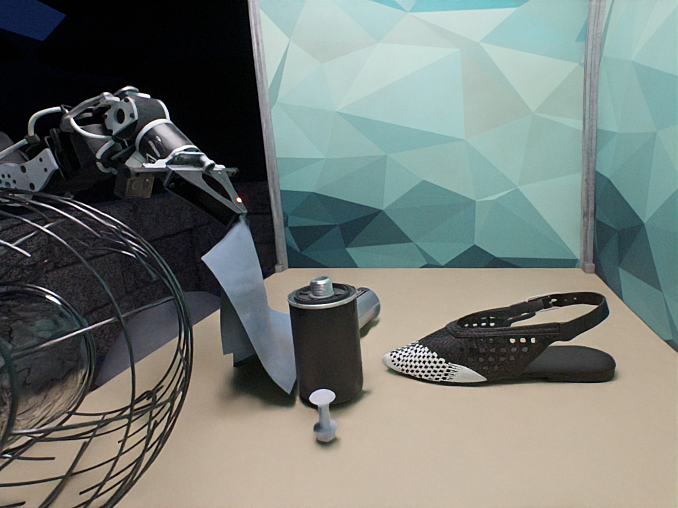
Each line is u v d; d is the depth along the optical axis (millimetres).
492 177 904
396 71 916
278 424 446
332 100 969
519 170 886
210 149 5642
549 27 819
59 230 2346
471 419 428
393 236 993
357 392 472
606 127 755
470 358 519
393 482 354
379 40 913
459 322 535
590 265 848
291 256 1081
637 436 389
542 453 373
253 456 401
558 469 354
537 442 387
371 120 952
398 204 974
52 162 560
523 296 755
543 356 501
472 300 756
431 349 500
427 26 880
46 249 2272
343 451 397
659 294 563
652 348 539
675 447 379
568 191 868
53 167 561
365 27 916
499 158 893
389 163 960
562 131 849
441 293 805
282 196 1054
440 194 942
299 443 414
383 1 895
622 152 680
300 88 984
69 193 655
